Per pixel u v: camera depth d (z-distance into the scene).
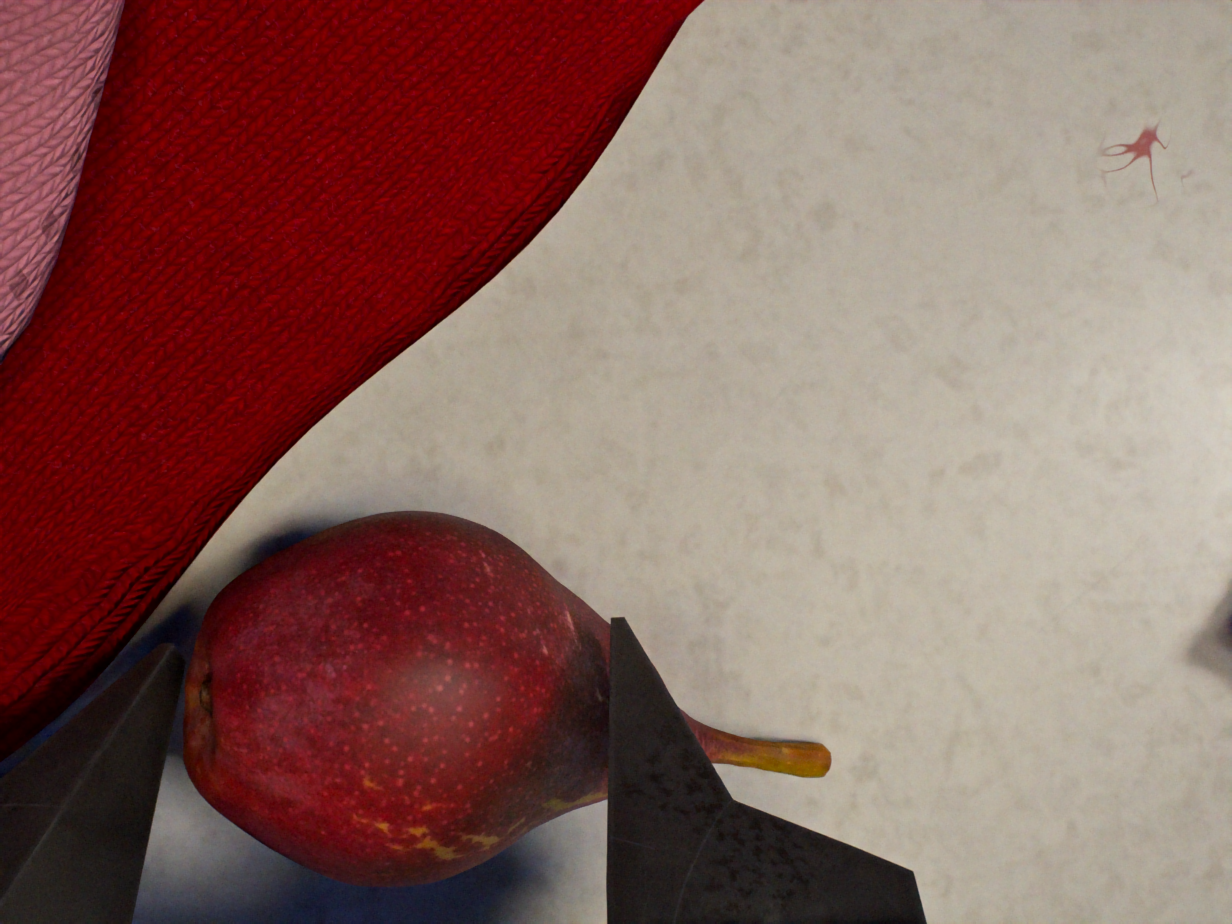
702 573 0.204
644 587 0.205
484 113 0.171
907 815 0.200
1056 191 0.203
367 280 0.174
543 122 0.181
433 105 0.165
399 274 0.178
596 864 0.203
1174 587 0.199
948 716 0.200
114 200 0.148
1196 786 0.197
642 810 0.123
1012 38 0.205
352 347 0.180
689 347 0.206
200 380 0.165
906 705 0.201
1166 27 0.204
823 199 0.206
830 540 0.203
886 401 0.204
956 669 0.200
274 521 0.210
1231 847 0.196
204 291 0.159
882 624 0.202
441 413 0.209
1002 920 0.198
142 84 0.144
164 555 0.182
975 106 0.205
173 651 0.166
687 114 0.209
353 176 0.163
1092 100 0.204
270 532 0.210
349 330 0.177
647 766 0.130
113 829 0.144
